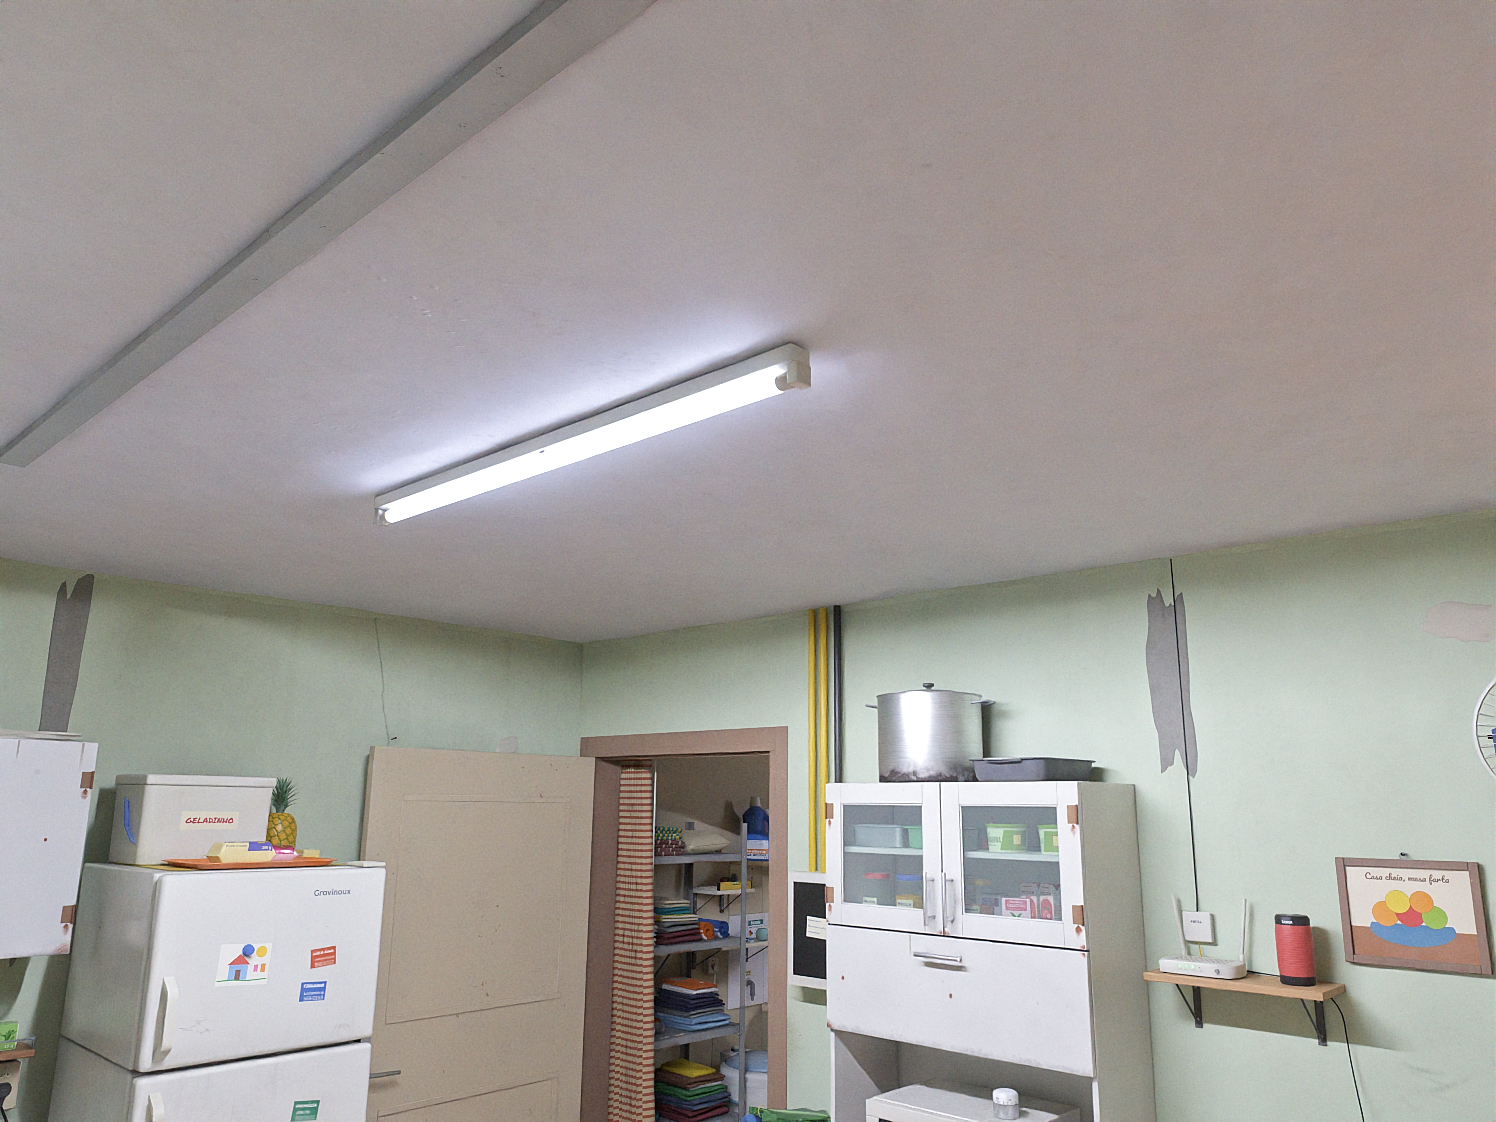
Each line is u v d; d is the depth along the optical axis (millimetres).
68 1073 2844
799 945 3421
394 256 1337
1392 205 1201
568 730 4447
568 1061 4051
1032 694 3090
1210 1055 2600
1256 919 2582
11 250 1332
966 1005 2706
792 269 1362
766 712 3784
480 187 1194
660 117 1061
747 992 5520
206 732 3405
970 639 3263
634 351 1611
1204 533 2631
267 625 3596
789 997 3501
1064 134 1082
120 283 1417
